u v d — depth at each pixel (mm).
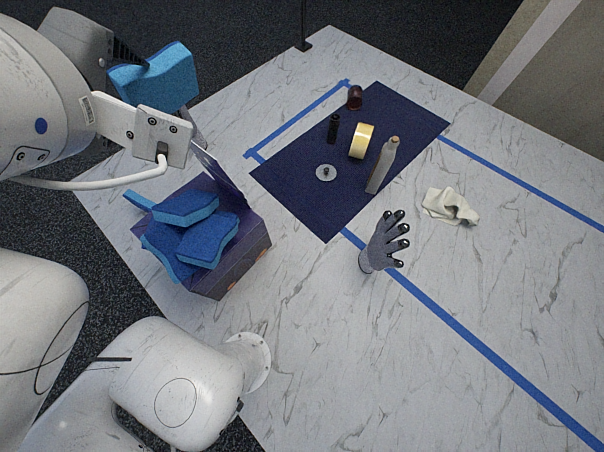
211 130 816
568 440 463
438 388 500
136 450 233
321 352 529
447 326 551
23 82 99
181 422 228
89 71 162
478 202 693
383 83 921
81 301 117
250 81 927
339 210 679
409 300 576
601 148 883
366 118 836
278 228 658
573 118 884
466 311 565
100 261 1354
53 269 111
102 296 1272
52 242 1404
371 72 950
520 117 997
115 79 255
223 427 245
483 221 666
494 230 654
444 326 551
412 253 627
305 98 885
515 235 648
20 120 97
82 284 122
